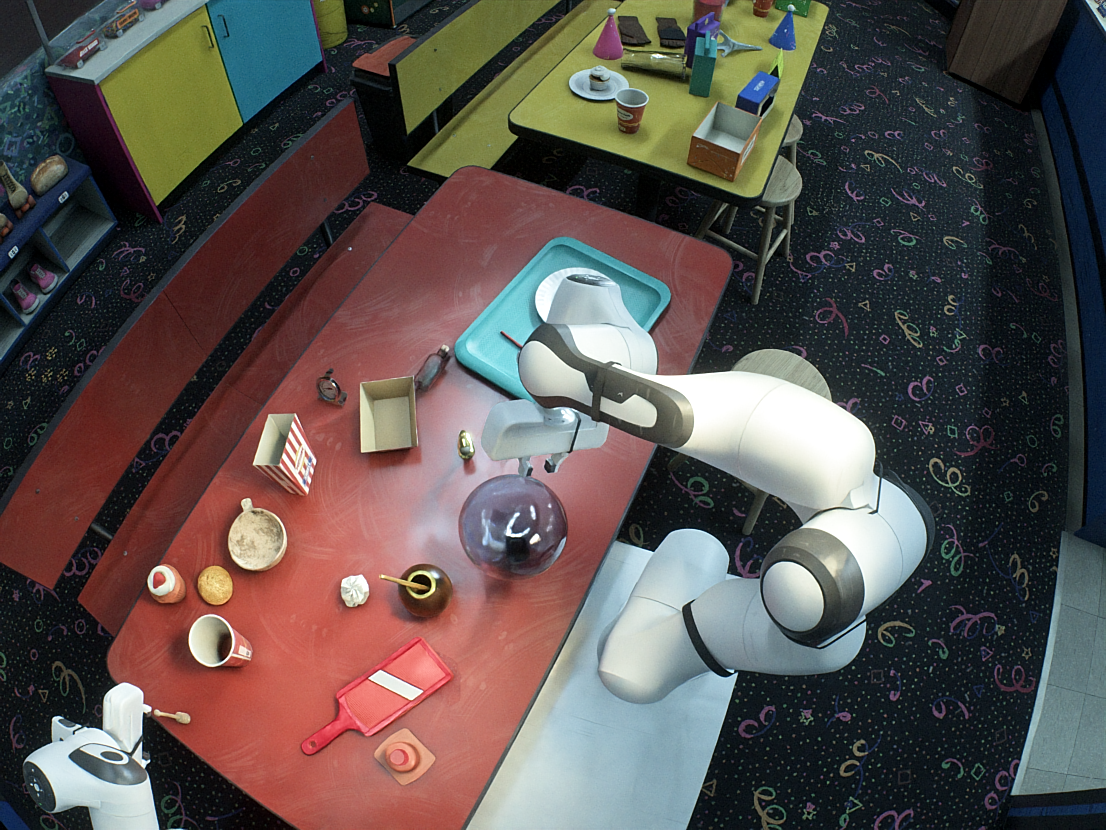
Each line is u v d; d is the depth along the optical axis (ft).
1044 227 9.140
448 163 6.904
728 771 4.871
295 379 4.221
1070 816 3.367
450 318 4.546
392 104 8.053
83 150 7.852
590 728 3.313
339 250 6.154
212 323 4.819
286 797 2.701
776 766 4.879
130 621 3.158
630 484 3.901
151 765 4.412
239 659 2.988
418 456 3.951
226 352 7.181
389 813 2.726
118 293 7.658
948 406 7.083
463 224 5.063
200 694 2.976
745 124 5.664
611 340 2.585
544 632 3.379
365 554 3.577
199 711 2.914
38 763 1.444
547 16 11.815
